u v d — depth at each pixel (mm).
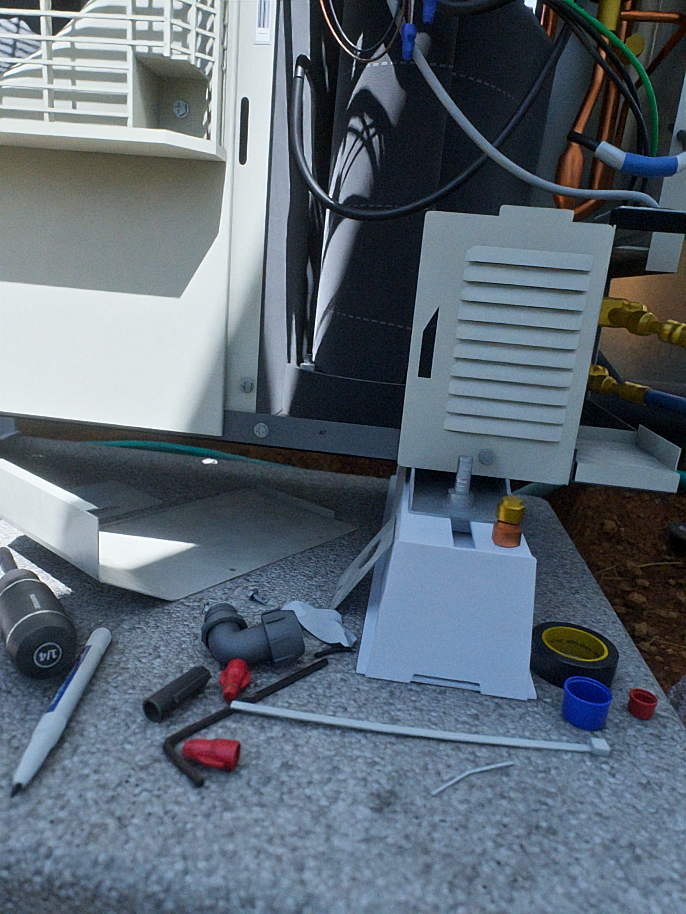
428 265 422
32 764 289
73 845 261
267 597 480
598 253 408
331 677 389
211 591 481
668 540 747
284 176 492
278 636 380
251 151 421
